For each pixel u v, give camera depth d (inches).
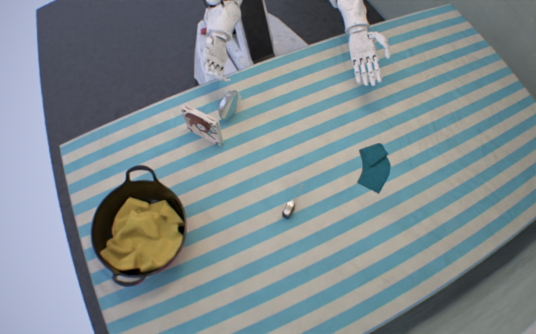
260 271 38.40
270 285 37.76
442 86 48.49
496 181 42.27
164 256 38.41
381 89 48.18
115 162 44.04
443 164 43.37
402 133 45.27
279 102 47.37
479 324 20.96
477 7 63.44
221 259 38.98
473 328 21.00
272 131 45.55
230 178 42.96
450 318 29.84
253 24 61.54
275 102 47.37
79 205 41.67
